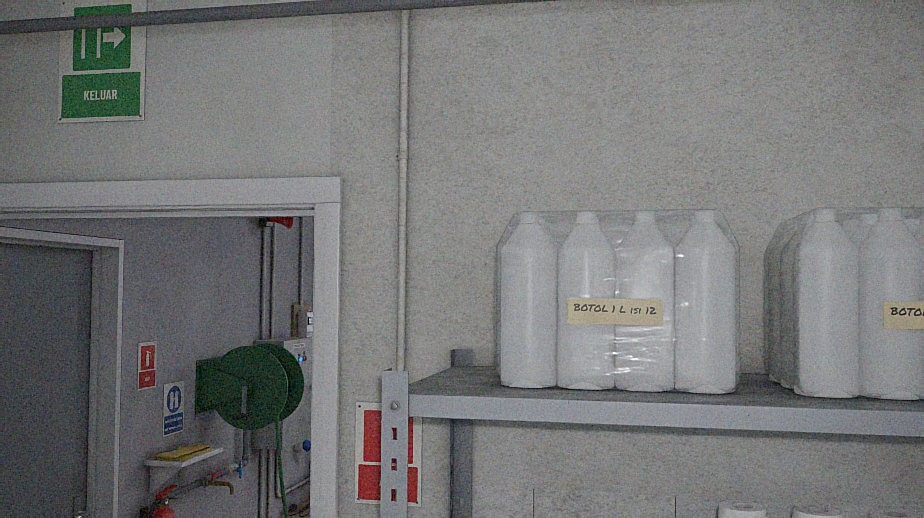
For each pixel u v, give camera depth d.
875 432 0.965
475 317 1.522
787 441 1.407
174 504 3.530
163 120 1.663
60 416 2.980
